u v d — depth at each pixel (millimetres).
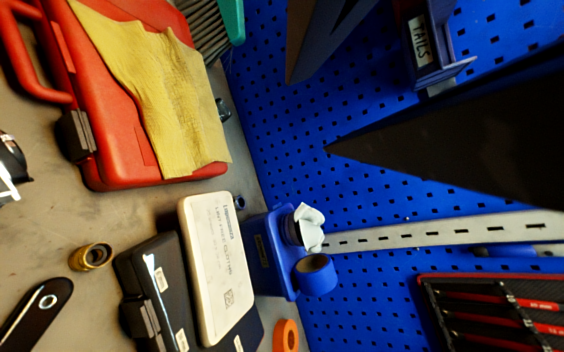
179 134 401
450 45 503
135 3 436
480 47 499
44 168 322
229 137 671
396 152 52
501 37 487
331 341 728
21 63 312
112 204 371
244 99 720
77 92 335
